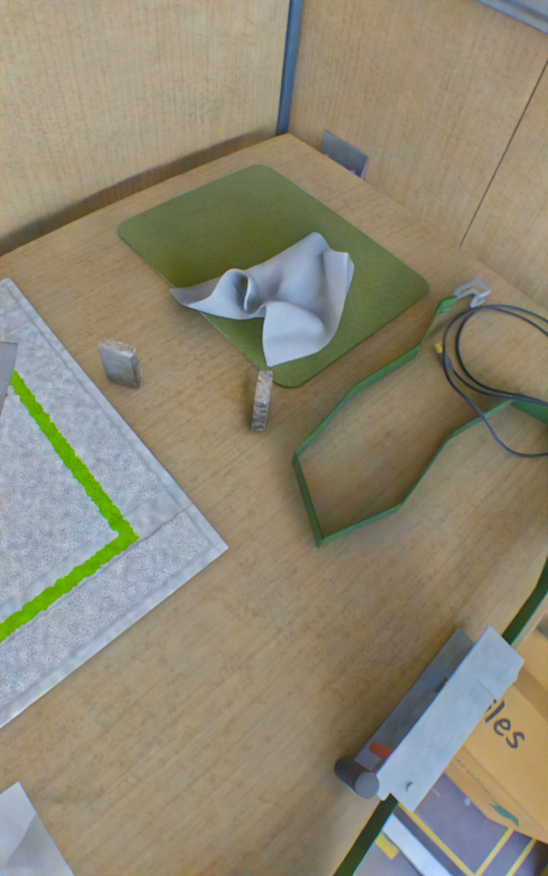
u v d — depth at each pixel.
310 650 0.388
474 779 0.993
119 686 0.360
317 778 0.341
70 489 0.431
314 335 0.538
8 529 0.407
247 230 0.624
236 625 0.392
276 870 0.307
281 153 0.733
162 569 0.405
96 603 0.385
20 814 0.306
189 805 0.324
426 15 0.541
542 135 0.534
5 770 0.320
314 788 0.337
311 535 0.436
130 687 0.360
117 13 0.508
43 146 0.572
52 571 0.394
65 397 0.477
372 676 0.381
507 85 0.527
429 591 0.420
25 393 0.474
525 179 0.585
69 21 0.479
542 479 0.488
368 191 0.703
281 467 0.466
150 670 0.368
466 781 1.053
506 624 0.411
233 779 0.335
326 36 0.664
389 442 0.491
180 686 0.365
